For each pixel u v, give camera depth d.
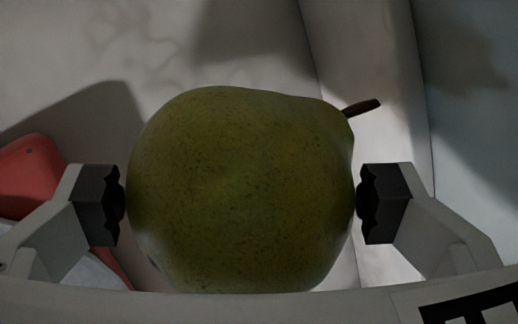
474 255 0.079
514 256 0.196
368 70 0.207
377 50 0.194
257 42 0.220
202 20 0.200
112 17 0.173
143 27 0.183
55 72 0.164
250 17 0.215
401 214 0.100
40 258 0.083
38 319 0.054
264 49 0.224
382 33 0.186
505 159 0.180
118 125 0.187
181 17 0.193
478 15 0.158
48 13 0.155
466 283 0.065
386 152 0.224
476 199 0.208
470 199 0.212
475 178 0.203
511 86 0.160
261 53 0.223
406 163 0.108
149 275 0.212
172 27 0.192
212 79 0.210
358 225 0.284
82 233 0.097
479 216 0.211
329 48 0.224
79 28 0.165
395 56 0.186
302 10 0.228
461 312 0.059
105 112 0.182
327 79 0.239
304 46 0.239
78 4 0.162
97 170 0.100
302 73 0.242
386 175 0.103
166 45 0.192
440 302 0.061
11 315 0.054
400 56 0.186
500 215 0.196
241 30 0.213
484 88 0.174
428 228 0.093
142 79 0.189
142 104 0.192
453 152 0.210
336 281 0.304
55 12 0.157
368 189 0.107
